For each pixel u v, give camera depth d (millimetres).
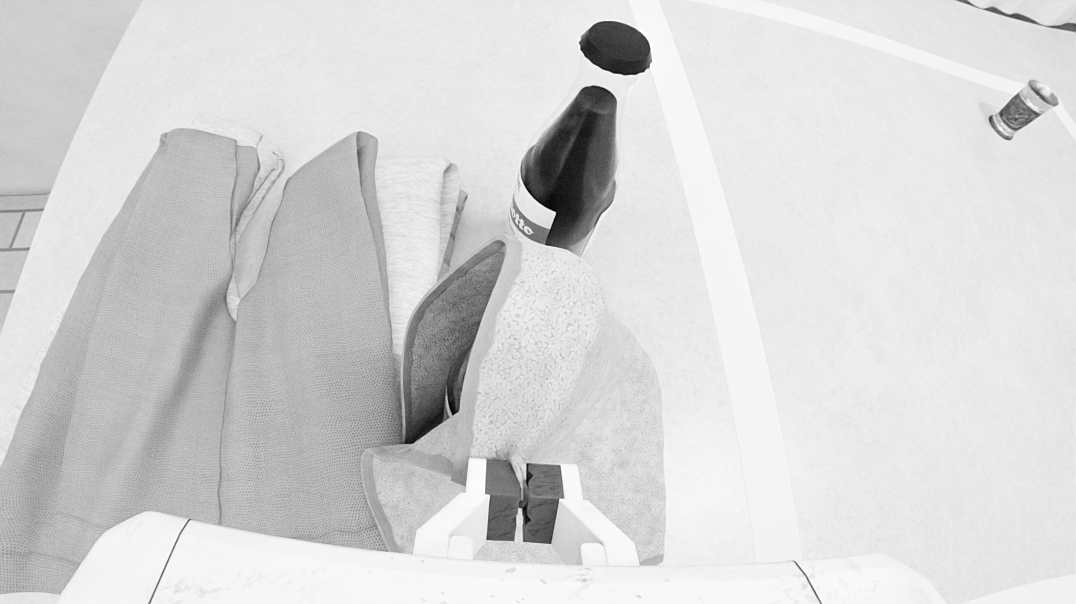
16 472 226
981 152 565
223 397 297
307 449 281
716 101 485
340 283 319
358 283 316
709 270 405
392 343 309
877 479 361
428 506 280
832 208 458
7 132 956
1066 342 463
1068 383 440
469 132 420
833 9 622
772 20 571
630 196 420
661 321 382
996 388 417
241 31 433
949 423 392
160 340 287
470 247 379
